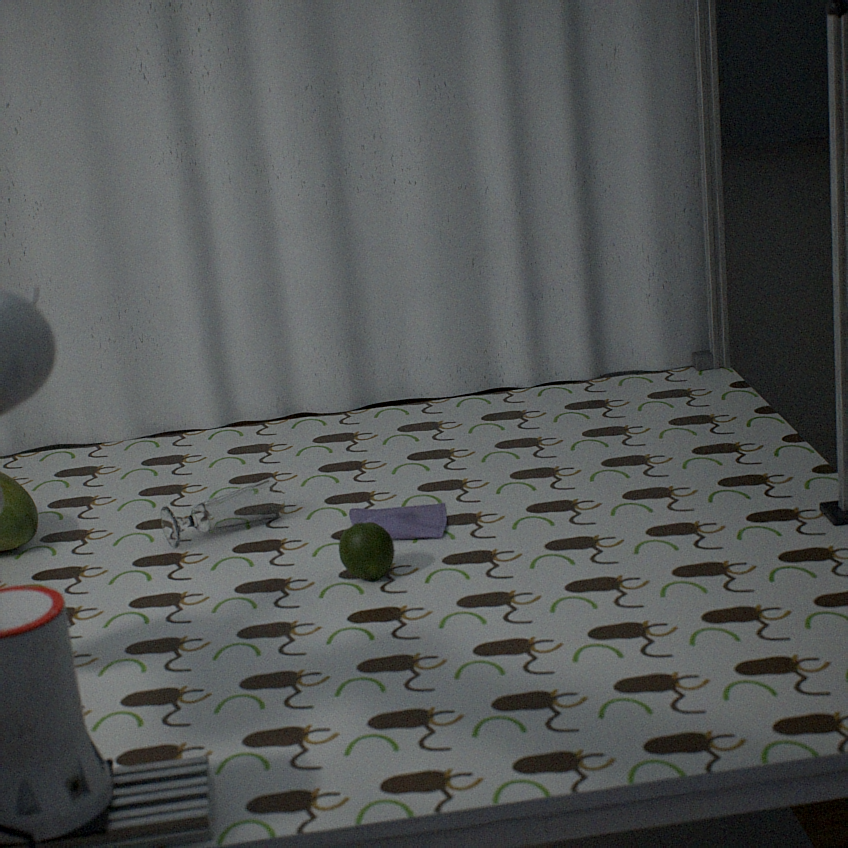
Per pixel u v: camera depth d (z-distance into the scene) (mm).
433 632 2159
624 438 2743
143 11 2772
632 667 2022
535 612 2185
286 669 2103
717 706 1918
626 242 2988
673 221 2974
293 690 2050
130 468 2834
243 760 1907
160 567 2436
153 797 1792
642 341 3038
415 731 1931
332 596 2289
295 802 1815
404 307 2980
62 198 2842
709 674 1989
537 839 1803
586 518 2453
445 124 2885
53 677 1710
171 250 2892
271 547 2465
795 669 1980
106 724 2016
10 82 2788
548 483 2593
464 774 1834
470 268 2967
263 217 2903
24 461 2918
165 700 2058
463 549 2393
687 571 2255
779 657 2011
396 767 1861
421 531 2442
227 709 2022
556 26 2852
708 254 2961
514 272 2967
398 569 2350
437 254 2944
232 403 2993
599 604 2188
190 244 2888
